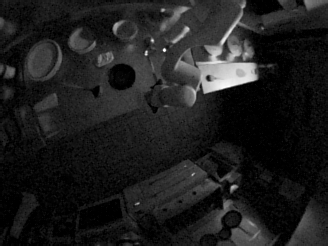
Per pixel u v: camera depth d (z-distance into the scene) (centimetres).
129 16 54.4
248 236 96.0
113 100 64.5
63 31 37.7
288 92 218.6
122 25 49.6
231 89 240.2
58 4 19.0
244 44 104.7
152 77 72.5
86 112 58.0
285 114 258.2
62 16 28.2
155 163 190.0
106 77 59.5
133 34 52.5
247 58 115.8
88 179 140.5
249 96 282.3
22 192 71.6
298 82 207.2
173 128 191.8
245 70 114.5
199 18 40.3
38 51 30.4
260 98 287.0
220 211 145.7
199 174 161.2
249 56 113.3
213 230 125.5
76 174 130.3
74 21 36.4
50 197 106.3
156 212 116.5
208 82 92.2
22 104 34.1
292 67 202.8
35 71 32.9
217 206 154.4
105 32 51.3
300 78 197.1
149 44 62.1
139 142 170.0
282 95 219.6
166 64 30.5
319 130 179.6
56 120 48.8
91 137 135.9
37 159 95.5
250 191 161.7
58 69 43.8
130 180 174.3
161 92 42.0
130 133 161.2
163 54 72.0
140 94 71.4
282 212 103.6
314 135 197.0
